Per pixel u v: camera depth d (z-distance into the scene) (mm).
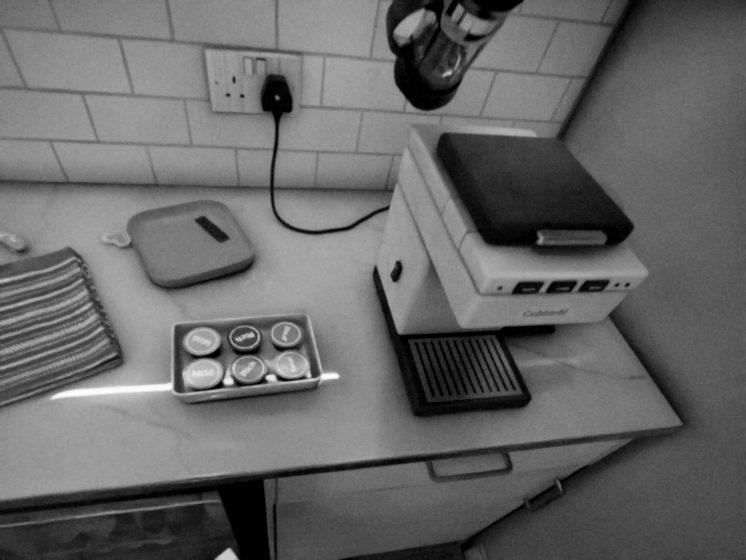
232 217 719
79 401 511
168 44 605
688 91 594
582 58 712
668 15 614
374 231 779
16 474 454
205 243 698
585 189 413
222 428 515
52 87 625
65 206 709
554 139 468
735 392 561
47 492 448
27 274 595
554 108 776
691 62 587
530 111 774
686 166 604
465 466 671
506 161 425
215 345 554
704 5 566
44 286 591
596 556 821
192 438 503
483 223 376
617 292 408
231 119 702
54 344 540
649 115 653
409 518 916
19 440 475
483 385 567
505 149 439
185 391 533
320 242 741
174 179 771
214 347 552
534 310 406
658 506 683
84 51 596
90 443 483
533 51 691
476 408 563
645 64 654
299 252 719
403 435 542
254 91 665
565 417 592
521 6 637
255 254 702
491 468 704
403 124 756
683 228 614
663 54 625
